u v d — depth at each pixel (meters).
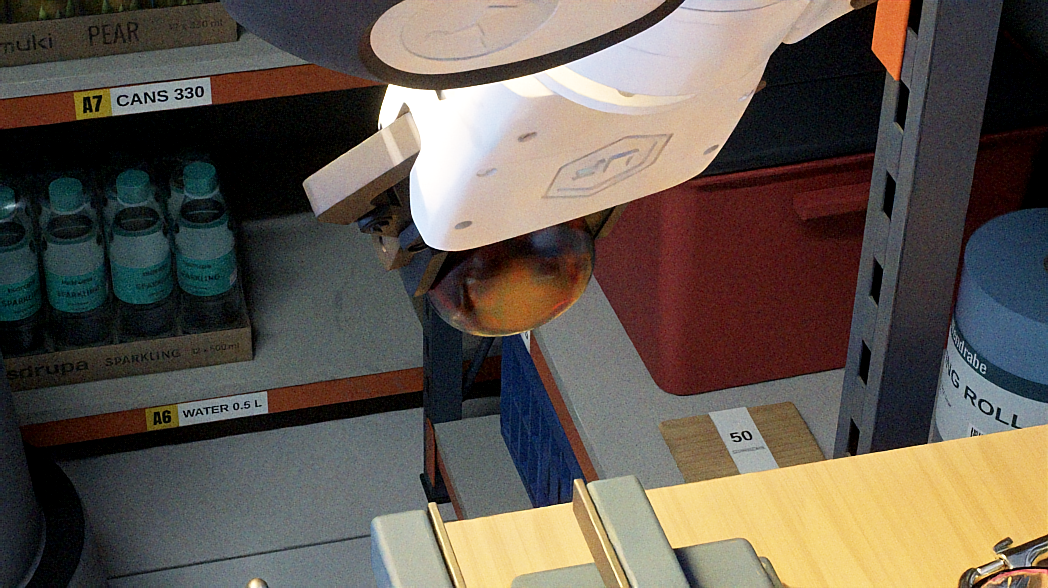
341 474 2.403
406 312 2.457
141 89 2.117
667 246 1.628
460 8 0.436
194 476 2.394
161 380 2.349
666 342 1.686
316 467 2.411
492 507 2.199
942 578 0.978
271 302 2.465
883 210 1.080
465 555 0.982
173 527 2.328
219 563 2.286
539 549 0.987
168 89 2.125
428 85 0.461
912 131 1.013
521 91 0.578
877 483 1.029
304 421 2.474
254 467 2.408
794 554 0.988
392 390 2.416
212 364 2.368
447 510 2.360
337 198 0.646
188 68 2.115
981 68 0.996
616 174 0.653
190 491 2.374
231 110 2.694
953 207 1.040
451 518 2.350
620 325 1.793
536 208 0.650
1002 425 1.548
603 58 0.544
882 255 1.068
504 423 2.261
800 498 1.019
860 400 1.122
